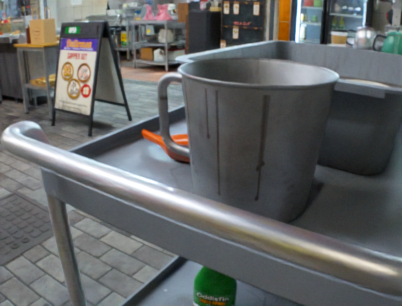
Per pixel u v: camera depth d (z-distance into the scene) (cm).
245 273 31.0
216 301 64.8
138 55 775.8
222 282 63.6
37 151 33.0
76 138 301.9
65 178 42.0
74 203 42.7
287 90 29.4
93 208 40.7
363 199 41.6
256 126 31.0
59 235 49.1
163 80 41.6
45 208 197.9
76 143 292.0
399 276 17.4
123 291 140.8
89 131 303.2
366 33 161.2
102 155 53.7
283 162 32.9
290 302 71.2
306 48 85.7
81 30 297.7
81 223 185.3
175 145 44.4
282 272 28.7
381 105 41.4
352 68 80.6
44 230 178.1
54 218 48.1
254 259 29.9
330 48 82.5
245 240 22.1
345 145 46.6
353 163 47.1
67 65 313.3
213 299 64.8
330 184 45.2
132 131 59.8
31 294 136.1
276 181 33.7
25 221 185.6
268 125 30.9
